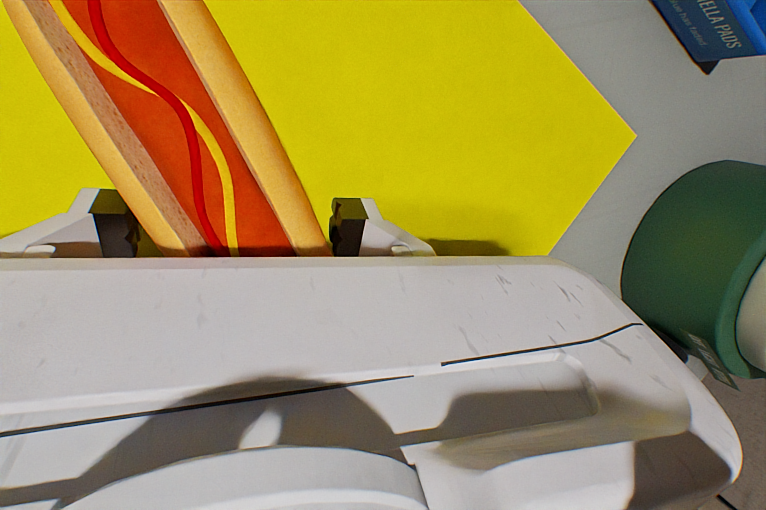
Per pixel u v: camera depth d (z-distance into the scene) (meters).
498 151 0.174
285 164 0.129
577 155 0.185
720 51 0.172
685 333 0.187
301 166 0.154
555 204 0.191
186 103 0.110
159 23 0.105
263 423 0.072
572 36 0.167
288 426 0.072
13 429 0.063
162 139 0.111
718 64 0.191
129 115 0.110
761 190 0.177
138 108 0.108
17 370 0.068
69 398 0.066
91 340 0.075
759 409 0.330
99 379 0.069
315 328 0.087
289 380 0.077
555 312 0.107
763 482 0.306
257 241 0.127
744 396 0.341
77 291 0.083
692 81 0.190
